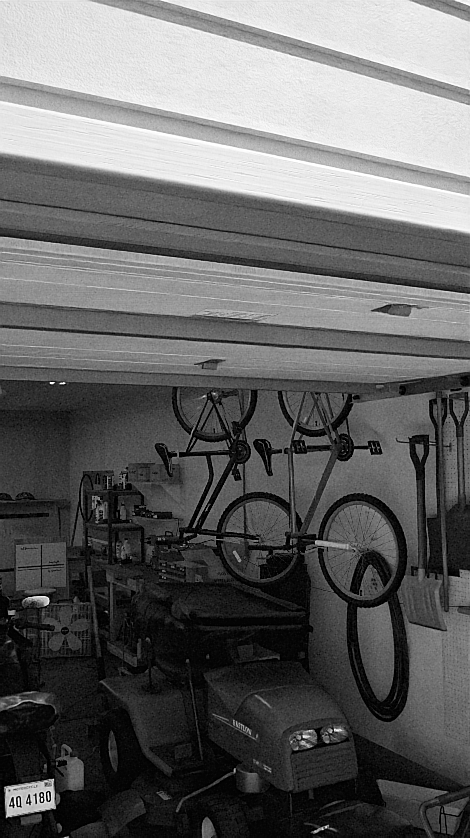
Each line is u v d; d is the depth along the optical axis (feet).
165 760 12.903
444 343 7.902
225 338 6.719
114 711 14.786
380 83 2.950
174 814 12.338
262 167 2.570
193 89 2.545
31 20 2.312
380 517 15.654
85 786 14.829
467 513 12.733
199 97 2.551
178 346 8.055
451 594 13.707
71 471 35.797
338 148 2.802
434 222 2.913
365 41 2.903
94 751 16.667
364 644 16.042
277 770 10.967
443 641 13.861
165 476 24.253
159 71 2.495
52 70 2.319
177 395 18.045
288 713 11.355
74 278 5.161
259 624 13.528
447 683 13.747
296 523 16.737
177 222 2.780
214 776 13.098
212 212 2.678
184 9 2.551
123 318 6.293
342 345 7.298
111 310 6.205
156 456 26.471
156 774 13.194
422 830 12.618
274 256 3.104
